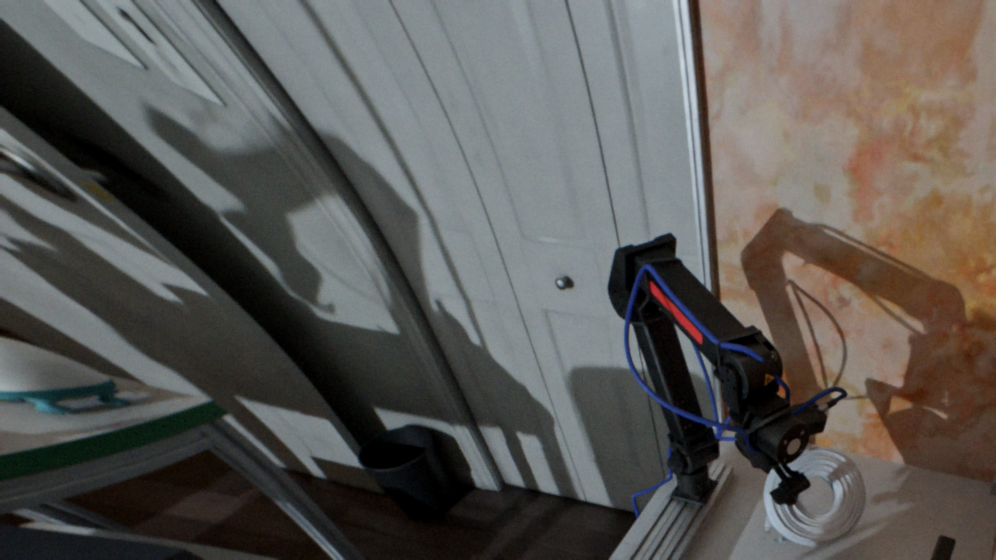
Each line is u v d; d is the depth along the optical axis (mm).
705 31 767
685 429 939
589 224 1406
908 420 1111
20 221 1736
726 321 730
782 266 965
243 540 2134
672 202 1313
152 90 1520
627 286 788
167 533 2149
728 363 717
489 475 2262
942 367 1008
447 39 1229
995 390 1008
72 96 1611
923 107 746
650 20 1089
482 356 1844
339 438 2074
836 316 1000
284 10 1322
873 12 705
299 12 1312
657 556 977
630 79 1162
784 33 741
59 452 1188
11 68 1621
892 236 874
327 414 1999
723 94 806
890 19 704
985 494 1135
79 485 1215
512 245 1508
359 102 1376
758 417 736
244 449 1383
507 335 1751
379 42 1280
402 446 2176
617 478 2117
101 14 1452
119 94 1560
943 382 1029
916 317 957
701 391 1705
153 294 1782
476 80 1256
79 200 1602
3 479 1163
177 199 1714
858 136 791
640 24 1097
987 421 1059
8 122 1533
